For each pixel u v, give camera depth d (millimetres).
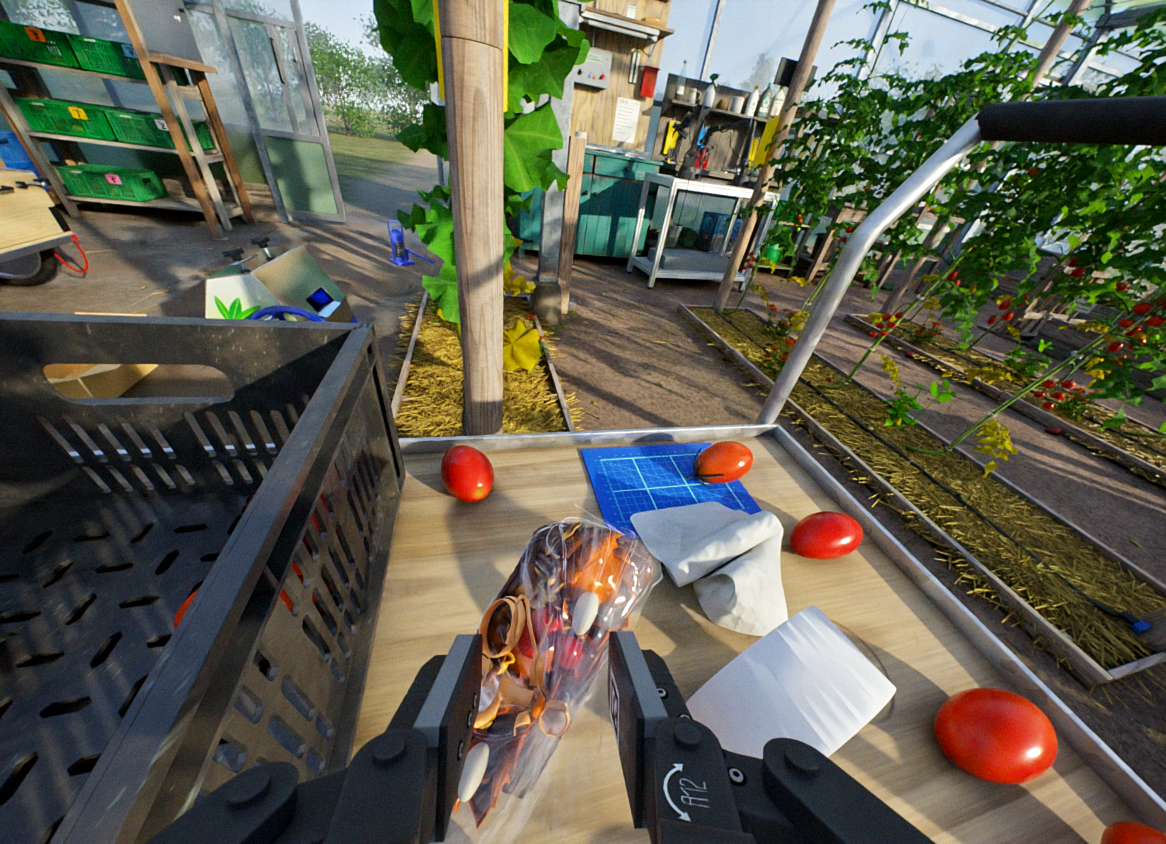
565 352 2034
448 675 88
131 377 1351
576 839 202
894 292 3095
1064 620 1030
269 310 1281
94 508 299
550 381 1738
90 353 242
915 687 288
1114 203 885
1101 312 4052
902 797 234
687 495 416
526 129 834
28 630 231
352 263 2715
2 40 2272
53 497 295
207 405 279
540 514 371
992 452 1257
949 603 338
